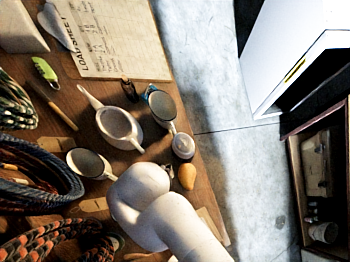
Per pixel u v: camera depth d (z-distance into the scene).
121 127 0.553
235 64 1.337
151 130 0.596
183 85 1.216
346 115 1.052
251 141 1.553
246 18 1.294
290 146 1.587
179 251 0.250
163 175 0.314
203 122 1.334
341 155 1.416
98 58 0.494
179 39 1.142
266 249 1.955
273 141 1.655
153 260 0.685
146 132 0.590
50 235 0.273
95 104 0.483
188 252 0.245
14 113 0.298
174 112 0.577
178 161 0.655
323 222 1.828
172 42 1.131
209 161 1.427
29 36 0.407
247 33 1.322
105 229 0.605
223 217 1.611
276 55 1.020
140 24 0.516
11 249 0.211
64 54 0.464
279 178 1.795
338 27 0.776
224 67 1.307
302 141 1.620
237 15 1.262
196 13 1.151
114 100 0.534
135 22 0.510
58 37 0.445
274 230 1.940
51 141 0.494
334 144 1.349
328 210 1.879
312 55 0.844
